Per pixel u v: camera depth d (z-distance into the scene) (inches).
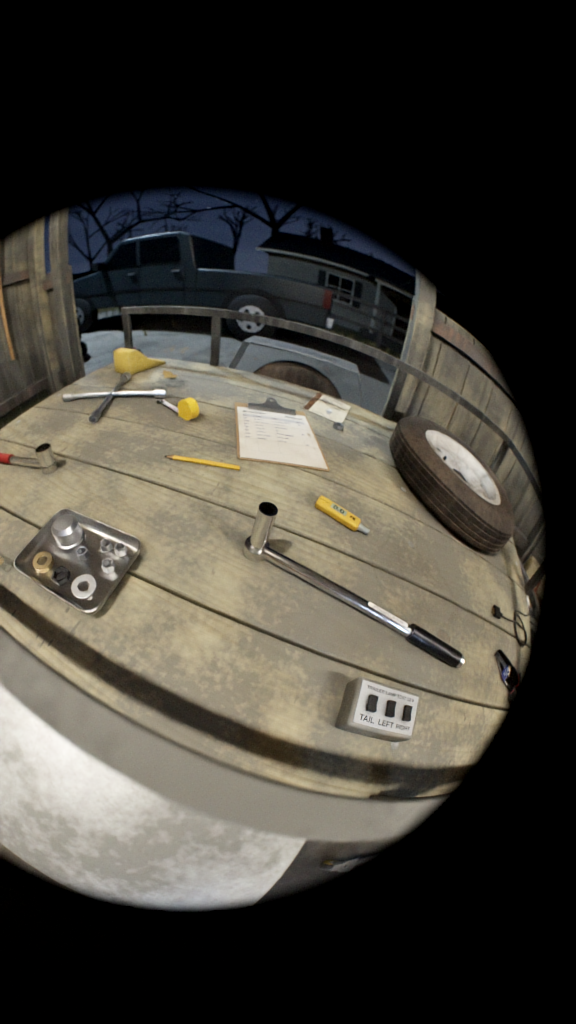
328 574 17.62
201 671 14.03
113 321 197.75
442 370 30.46
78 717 3.99
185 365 41.66
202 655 14.56
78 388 36.55
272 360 112.74
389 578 17.34
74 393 35.38
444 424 37.79
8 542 18.98
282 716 12.45
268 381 38.12
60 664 13.93
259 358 113.19
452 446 24.51
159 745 3.79
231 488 22.39
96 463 24.50
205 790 3.33
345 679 13.38
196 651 14.69
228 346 125.50
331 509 20.30
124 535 18.53
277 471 23.94
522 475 28.03
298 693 13.14
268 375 41.28
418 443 21.33
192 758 3.67
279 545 19.04
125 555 18.26
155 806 6.41
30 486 22.82
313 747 11.28
